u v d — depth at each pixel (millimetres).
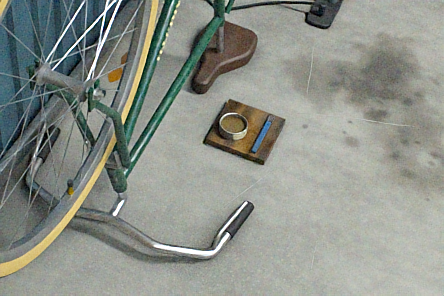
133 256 1860
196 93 2216
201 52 2042
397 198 2054
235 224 1913
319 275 1881
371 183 2077
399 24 2500
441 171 2129
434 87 2334
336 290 1860
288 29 2429
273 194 2020
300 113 2210
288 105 2224
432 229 2002
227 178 2037
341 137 2169
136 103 1713
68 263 1830
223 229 1854
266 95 2240
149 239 1832
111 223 1857
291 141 2140
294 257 1906
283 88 2265
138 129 2110
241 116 2123
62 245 1859
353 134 2180
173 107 2173
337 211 2007
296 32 2424
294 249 1920
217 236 1848
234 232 1905
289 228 1958
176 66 2276
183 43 2340
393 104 2271
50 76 1319
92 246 1866
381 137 2184
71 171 1998
